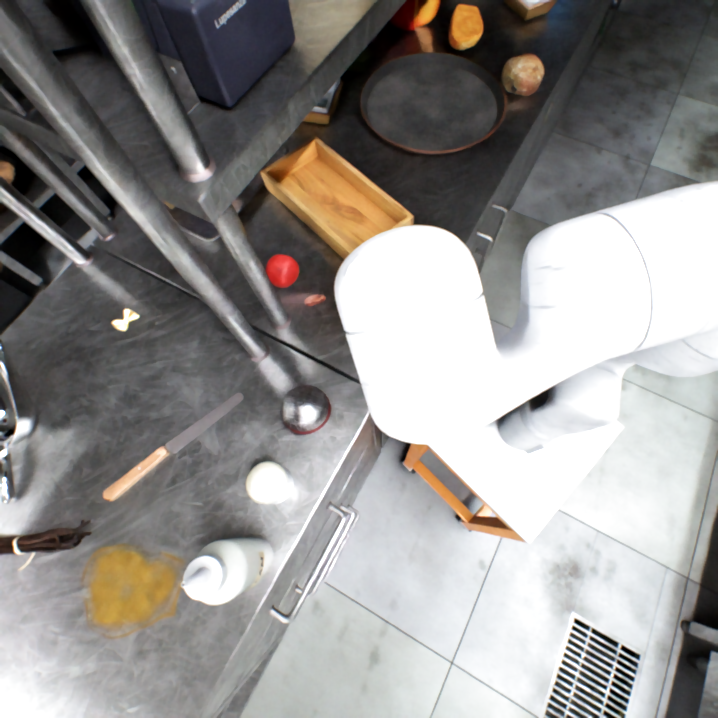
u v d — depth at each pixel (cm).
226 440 67.1
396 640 127.7
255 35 42.5
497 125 90.5
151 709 53.8
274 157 90.4
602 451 81.8
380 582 133.7
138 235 83.0
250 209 85.2
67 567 60.3
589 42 141.6
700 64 227.9
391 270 15.9
